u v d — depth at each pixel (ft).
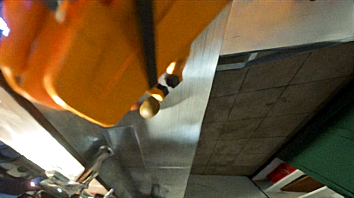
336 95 2.762
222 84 3.015
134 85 0.302
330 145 2.786
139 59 0.249
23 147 1.489
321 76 2.562
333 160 2.751
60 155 1.469
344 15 0.948
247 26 1.082
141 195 3.822
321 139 2.939
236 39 1.156
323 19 0.980
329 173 2.830
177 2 0.198
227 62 2.671
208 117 3.779
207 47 0.887
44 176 1.020
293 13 0.985
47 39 0.180
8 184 9.061
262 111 3.337
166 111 1.356
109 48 0.203
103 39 0.188
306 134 3.221
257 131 3.836
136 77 0.284
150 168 2.405
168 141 1.720
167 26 0.222
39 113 1.071
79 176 1.435
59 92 0.223
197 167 5.964
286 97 2.975
